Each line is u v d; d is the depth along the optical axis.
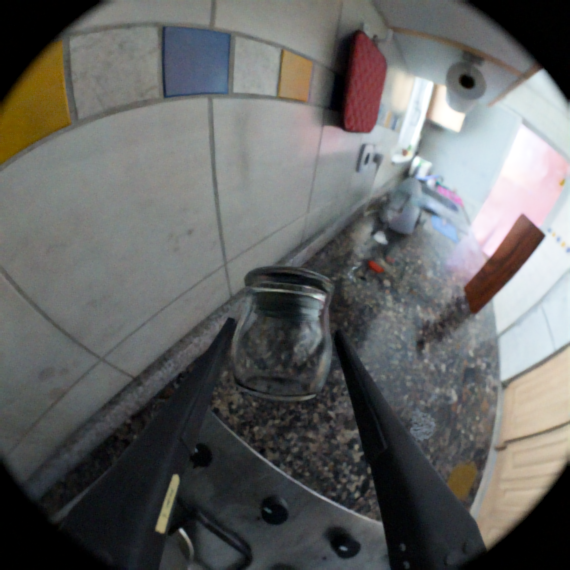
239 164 0.184
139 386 0.199
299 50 0.122
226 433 0.214
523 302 1.077
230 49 0.086
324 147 0.285
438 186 1.430
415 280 0.460
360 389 0.073
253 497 0.155
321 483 0.177
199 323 0.280
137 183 0.113
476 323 0.377
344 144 0.330
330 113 0.238
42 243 0.066
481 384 0.264
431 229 0.694
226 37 0.074
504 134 0.767
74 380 0.120
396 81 0.327
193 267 0.215
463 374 0.285
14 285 0.052
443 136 1.271
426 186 1.272
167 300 0.205
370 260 0.491
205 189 0.170
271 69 0.125
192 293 0.236
